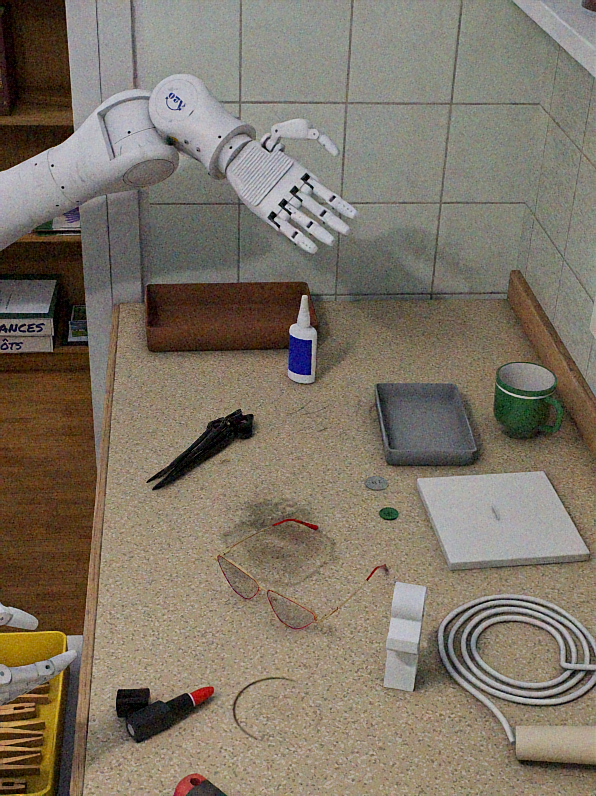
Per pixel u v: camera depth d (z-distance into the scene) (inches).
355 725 41.49
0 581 100.84
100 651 44.19
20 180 57.65
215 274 69.33
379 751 40.52
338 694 42.74
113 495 52.65
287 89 63.93
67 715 43.99
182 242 68.05
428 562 49.41
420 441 57.14
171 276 69.12
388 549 50.06
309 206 53.85
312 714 41.87
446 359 64.50
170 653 44.23
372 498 53.17
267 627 45.64
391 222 68.67
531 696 42.82
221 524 51.13
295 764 39.90
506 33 63.48
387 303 70.13
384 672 43.78
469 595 47.70
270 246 68.73
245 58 62.82
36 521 108.17
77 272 136.84
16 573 101.81
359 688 43.04
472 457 55.30
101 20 60.64
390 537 50.77
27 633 44.88
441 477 53.97
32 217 58.43
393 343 65.86
